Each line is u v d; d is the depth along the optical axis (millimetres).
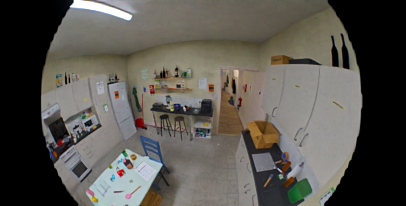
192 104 2711
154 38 1725
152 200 751
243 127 3223
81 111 1087
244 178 1011
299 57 695
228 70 8937
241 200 787
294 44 723
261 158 955
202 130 2621
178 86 2479
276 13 561
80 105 959
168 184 1241
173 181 1370
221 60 2214
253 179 756
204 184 1347
